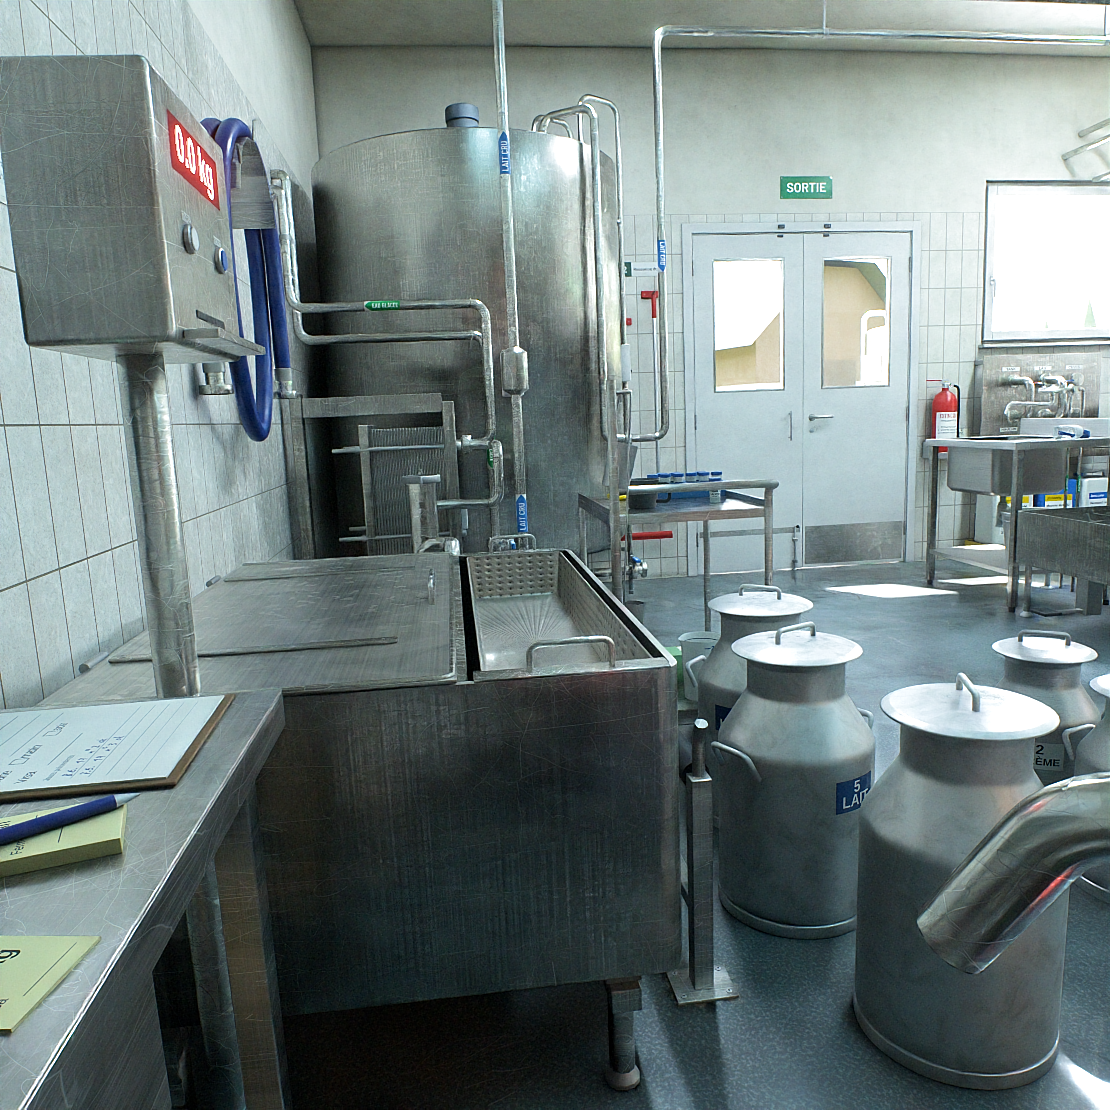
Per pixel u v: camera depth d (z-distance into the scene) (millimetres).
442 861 1240
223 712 834
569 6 4761
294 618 1630
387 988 1262
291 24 4422
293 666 1299
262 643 1448
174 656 977
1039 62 5662
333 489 5010
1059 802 326
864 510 6017
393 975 1260
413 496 3145
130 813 622
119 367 926
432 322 3910
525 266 3926
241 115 3138
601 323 4152
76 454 1589
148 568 958
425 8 4710
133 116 779
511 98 5298
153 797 648
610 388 2115
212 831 635
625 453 2321
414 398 3616
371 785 1209
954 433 5824
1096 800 317
